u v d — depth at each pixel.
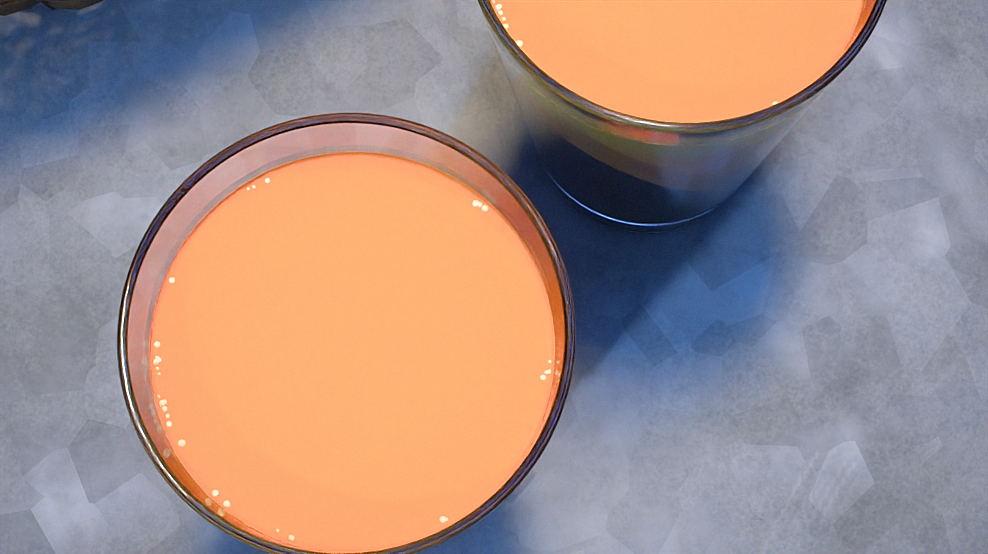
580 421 0.542
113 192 0.557
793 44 0.427
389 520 0.406
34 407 0.544
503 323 0.414
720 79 0.425
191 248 0.419
